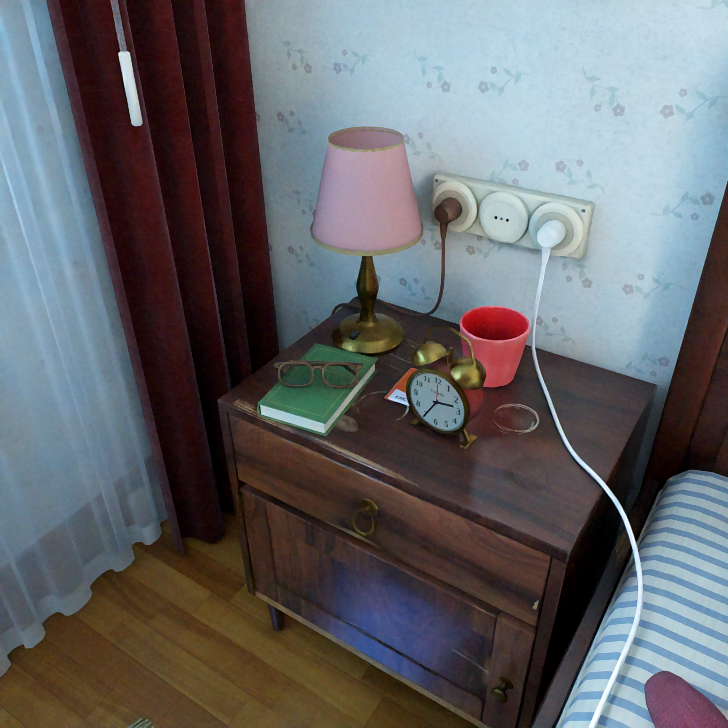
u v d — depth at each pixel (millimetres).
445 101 1097
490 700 1068
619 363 1148
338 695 1299
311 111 1246
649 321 1084
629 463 1100
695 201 964
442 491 918
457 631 1037
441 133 1127
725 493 995
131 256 1201
